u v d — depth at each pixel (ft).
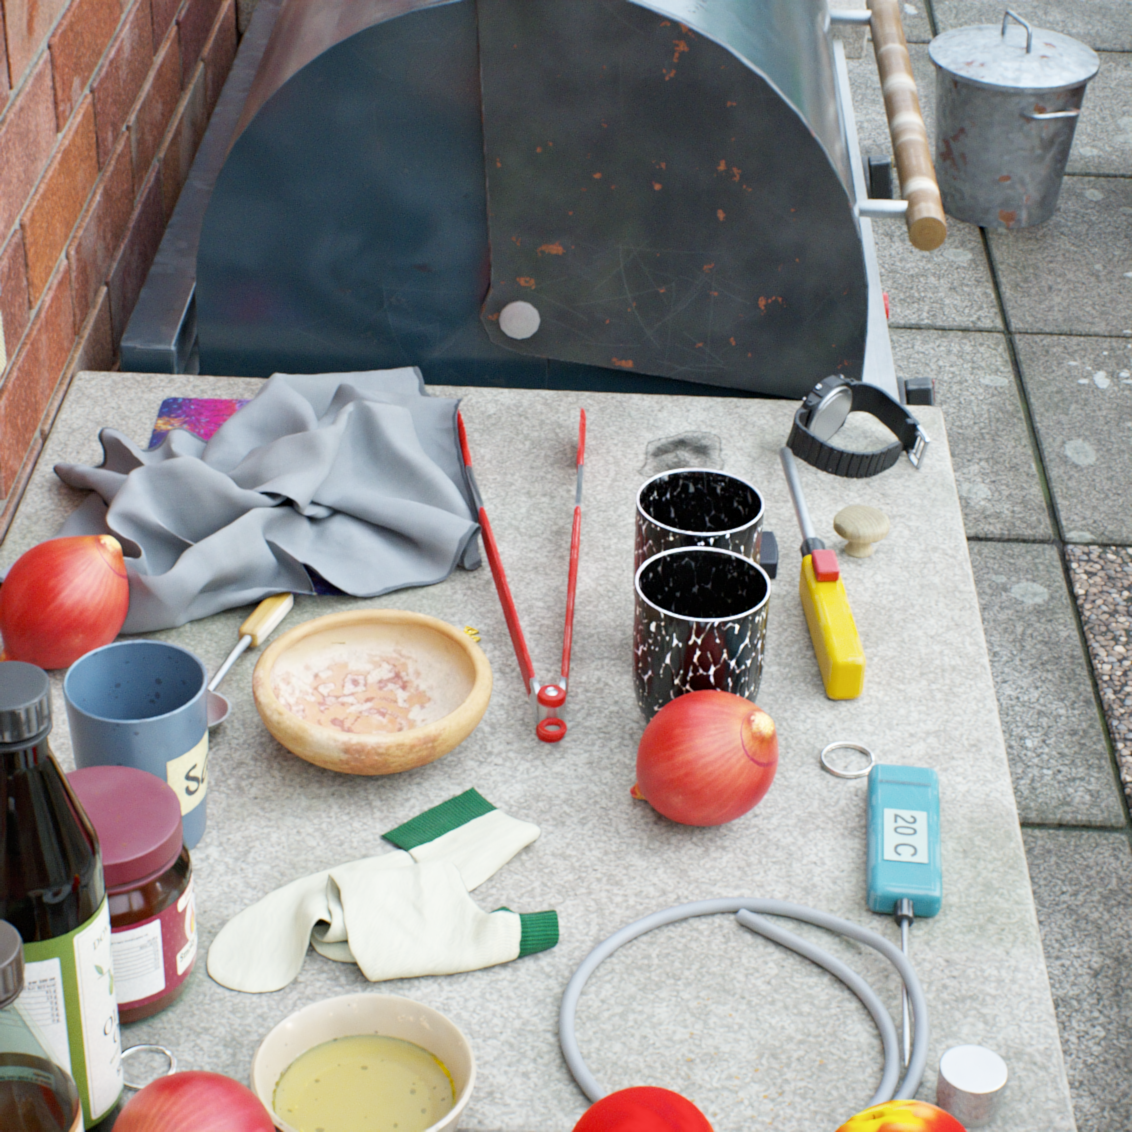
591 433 5.499
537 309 5.597
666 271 5.537
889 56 6.791
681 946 4.079
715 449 5.455
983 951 4.090
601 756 4.507
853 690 4.651
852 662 4.621
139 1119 3.419
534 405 5.599
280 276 5.616
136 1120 3.421
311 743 4.286
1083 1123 7.885
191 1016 3.908
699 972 4.027
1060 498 11.135
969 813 4.397
